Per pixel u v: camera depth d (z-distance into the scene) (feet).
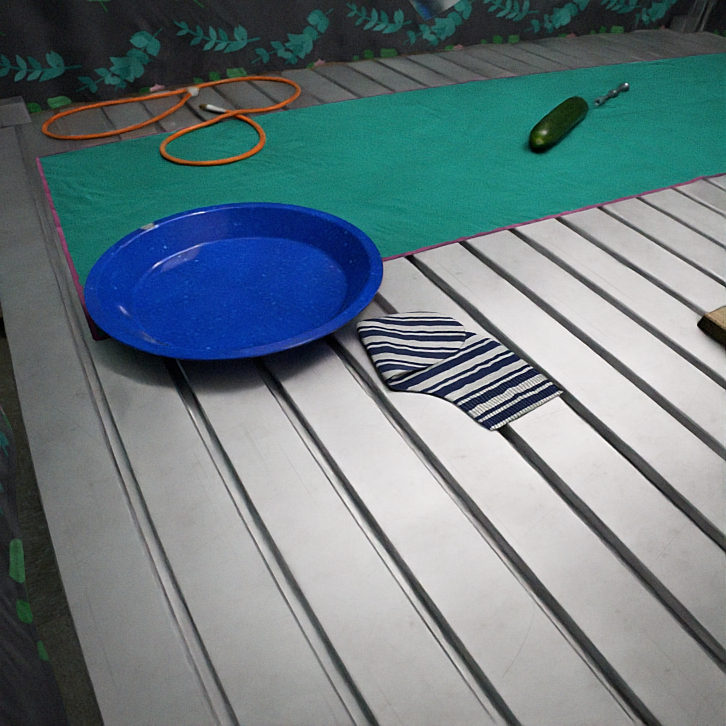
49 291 1.622
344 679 0.929
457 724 0.847
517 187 2.076
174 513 1.117
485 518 1.121
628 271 1.714
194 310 1.552
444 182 2.094
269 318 1.531
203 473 1.187
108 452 1.221
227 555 1.055
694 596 0.996
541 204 1.989
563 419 1.300
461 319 1.545
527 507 1.136
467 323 1.533
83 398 1.330
